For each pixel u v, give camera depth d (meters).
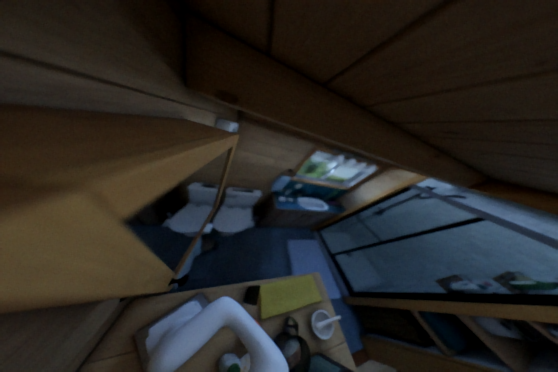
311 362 0.423
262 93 0.289
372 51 0.164
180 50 0.218
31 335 0.178
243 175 1.366
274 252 1.525
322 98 0.312
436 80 0.172
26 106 0.098
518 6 0.087
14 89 0.095
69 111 0.117
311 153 1.207
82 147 0.071
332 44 0.169
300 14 0.142
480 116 0.218
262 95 0.292
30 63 0.098
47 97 0.110
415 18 0.112
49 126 0.081
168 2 0.172
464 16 0.100
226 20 0.188
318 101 0.316
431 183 1.171
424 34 0.122
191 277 1.070
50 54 0.103
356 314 1.186
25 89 0.099
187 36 0.212
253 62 0.246
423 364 0.743
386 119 0.375
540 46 0.103
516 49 0.110
